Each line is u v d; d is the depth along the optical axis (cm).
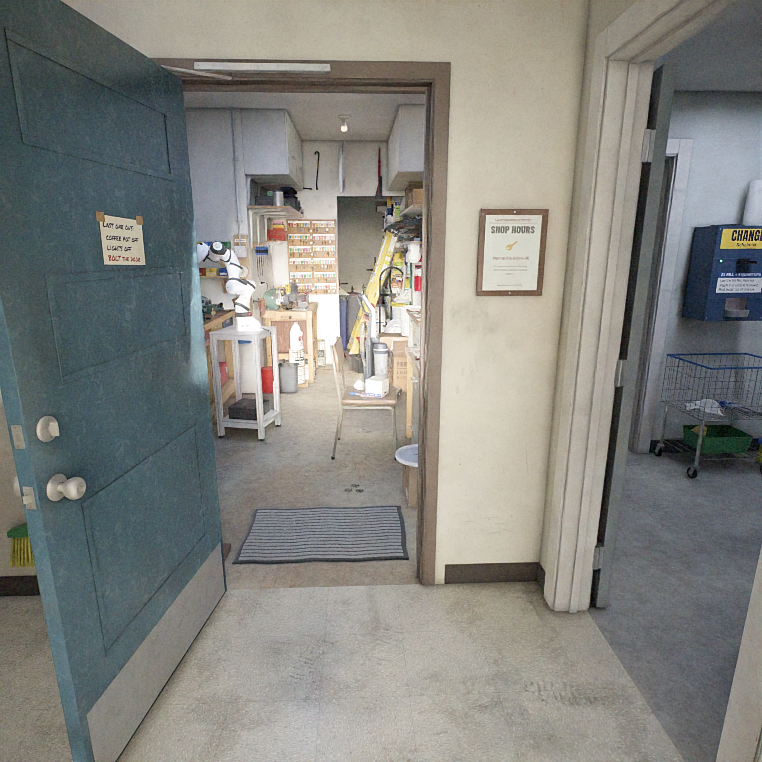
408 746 159.4
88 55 132.1
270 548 264.2
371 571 246.1
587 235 180.7
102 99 138.0
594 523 208.6
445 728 165.3
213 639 203.3
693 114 330.2
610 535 210.6
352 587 234.5
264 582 238.1
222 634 205.9
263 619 214.2
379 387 370.3
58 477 125.2
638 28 146.8
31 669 188.8
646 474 351.7
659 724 166.6
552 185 194.8
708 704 173.9
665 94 169.3
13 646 199.8
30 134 114.6
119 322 148.2
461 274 201.8
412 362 351.6
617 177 173.9
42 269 119.2
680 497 319.1
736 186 342.7
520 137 190.0
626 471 356.5
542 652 196.5
